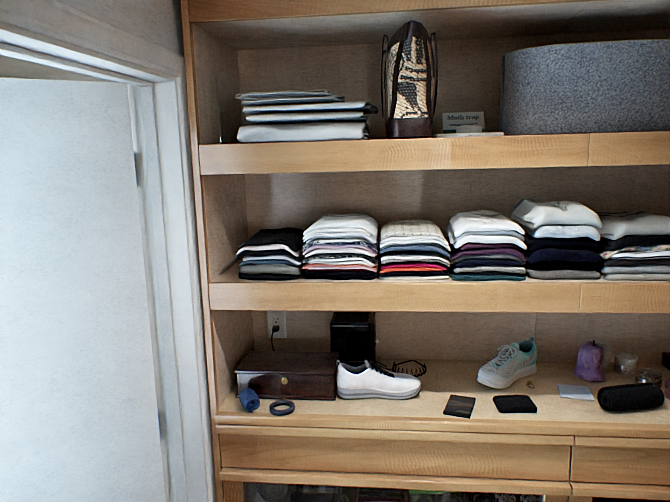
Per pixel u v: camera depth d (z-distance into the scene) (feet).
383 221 6.220
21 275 4.345
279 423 5.167
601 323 6.157
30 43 2.939
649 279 4.690
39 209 4.351
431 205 6.126
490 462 5.077
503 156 4.558
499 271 4.910
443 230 6.163
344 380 5.422
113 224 4.677
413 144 4.622
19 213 4.278
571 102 4.737
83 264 4.589
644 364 6.143
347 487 5.564
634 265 4.776
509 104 5.060
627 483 4.994
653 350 6.148
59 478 4.721
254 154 4.790
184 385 5.176
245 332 6.310
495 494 5.387
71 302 4.578
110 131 4.562
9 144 4.178
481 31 5.390
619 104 4.681
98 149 4.530
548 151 4.510
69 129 4.390
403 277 4.964
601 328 6.167
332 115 4.716
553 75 4.744
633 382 5.694
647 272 4.726
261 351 6.022
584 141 4.464
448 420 5.010
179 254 4.937
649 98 4.661
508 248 4.855
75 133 4.418
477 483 5.059
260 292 5.021
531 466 5.039
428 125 4.598
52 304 4.500
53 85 4.285
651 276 4.686
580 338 6.215
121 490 5.040
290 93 4.812
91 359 4.731
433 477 5.165
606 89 4.673
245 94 4.839
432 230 4.989
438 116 5.940
